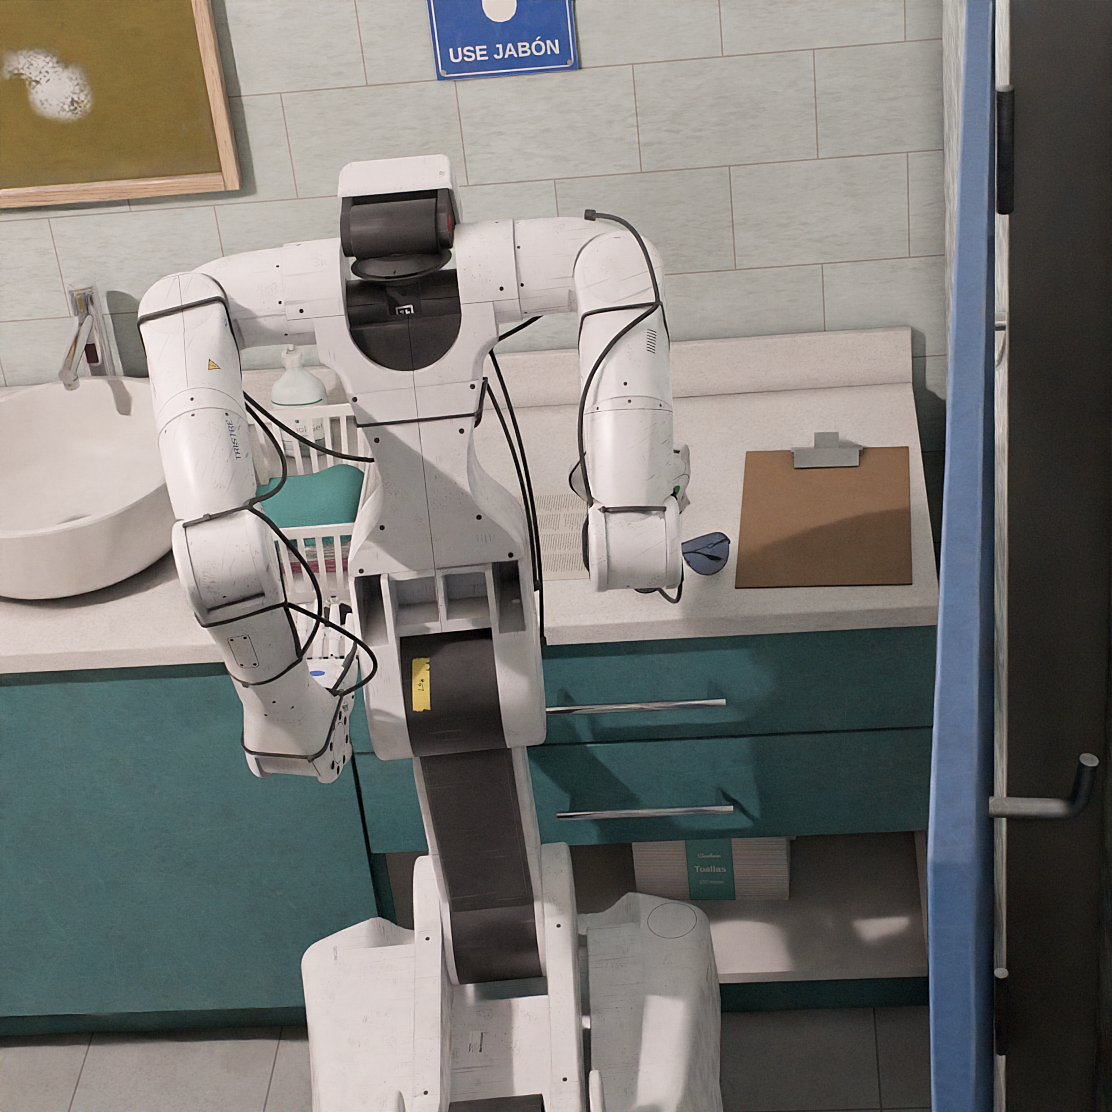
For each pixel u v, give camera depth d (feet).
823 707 9.736
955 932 2.053
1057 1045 6.081
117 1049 11.239
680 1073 8.984
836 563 9.655
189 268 10.849
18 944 10.772
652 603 9.586
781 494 10.139
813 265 10.607
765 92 10.192
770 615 9.437
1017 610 5.389
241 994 10.832
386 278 7.834
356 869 10.385
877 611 9.388
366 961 9.687
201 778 10.179
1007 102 4.711
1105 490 5.206
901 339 10.707
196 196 10.654
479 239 7.754
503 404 11.039
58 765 10.200
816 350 10.768
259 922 10.591
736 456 10.461
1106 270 4.928
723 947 10.772
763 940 10.780
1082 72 4.706
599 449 7.455
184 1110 10.856
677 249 10.615
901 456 10.283
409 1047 9.248
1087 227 4.881
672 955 9.508
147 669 9.892
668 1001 9.294
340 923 10.558
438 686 8.287
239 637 7.499
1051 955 5.923
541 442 10.758
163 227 10.749
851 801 9.982
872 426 10.540
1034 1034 6.067
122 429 10.829
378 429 7.951
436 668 8.294
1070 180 4.829
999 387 8.012
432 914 9.271
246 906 10.547
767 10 9.999
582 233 7.750
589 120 10.321
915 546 9.709
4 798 10.321
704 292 10.718
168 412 7.468
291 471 10.800
